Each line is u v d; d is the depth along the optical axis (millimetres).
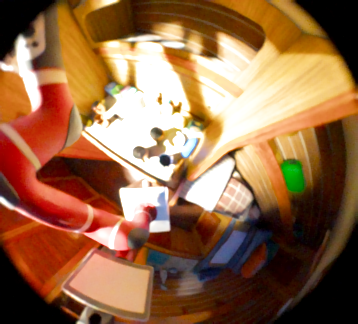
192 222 1234
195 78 264
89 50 182
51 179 556
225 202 509
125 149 474
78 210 131
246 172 629
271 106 88
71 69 177
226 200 511
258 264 292
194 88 326
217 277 463
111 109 500
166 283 421
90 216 170
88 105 414
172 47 175
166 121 527
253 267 303
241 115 180
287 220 228
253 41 104
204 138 445
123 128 491
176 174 404
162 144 503
